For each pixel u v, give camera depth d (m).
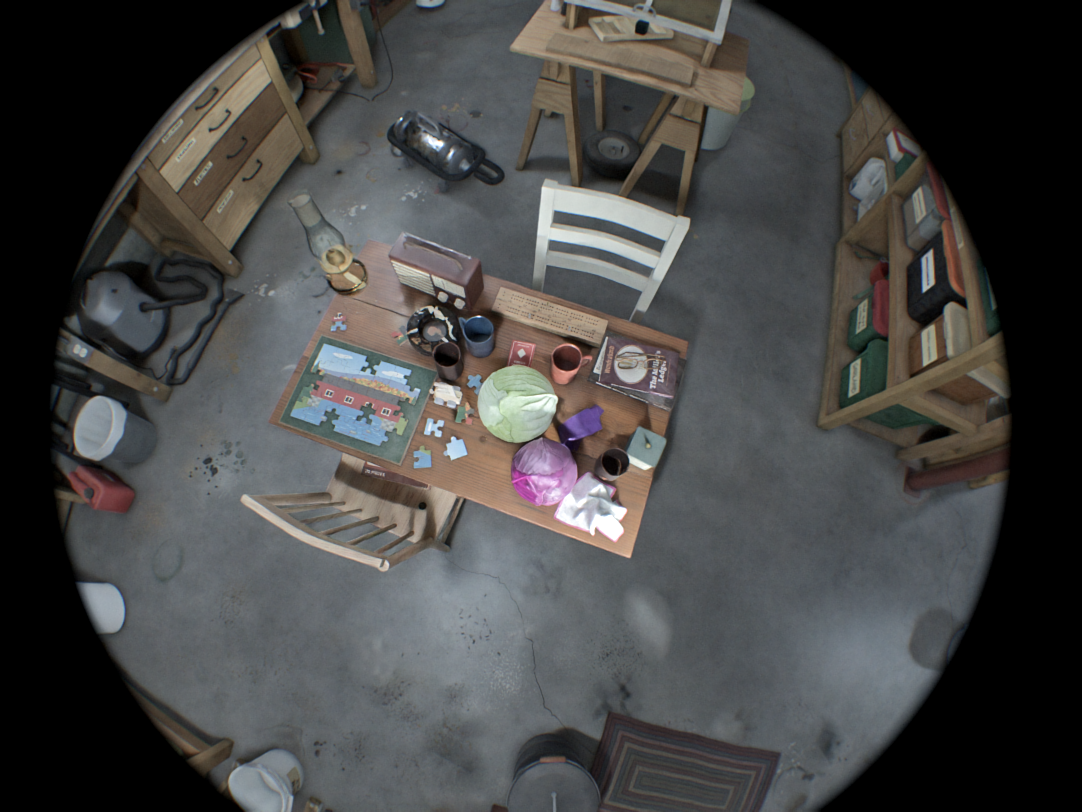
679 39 1.640
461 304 1.153
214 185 1.696
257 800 1.319
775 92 2.589
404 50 2.567
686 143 1.769
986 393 1.303
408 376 1.143
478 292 1.185
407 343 1.175
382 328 1.185
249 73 1.568
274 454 1.818
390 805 1.461
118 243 1.814
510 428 0.992
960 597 1.722
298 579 1.683
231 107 1.581
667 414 1.143
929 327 1.402
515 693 1.599
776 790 1.500
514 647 1.646
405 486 1.352
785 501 1.833
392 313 1.198
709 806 1.481
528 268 2.105
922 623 1.692
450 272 1.079
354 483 1.349
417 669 1.611
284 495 1.079
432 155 2.030
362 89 2.446
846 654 1.659
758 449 1.894
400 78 2.479
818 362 2.024
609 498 1.065
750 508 1.821
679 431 1.904
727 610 1.704
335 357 1.145
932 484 1.724
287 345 1.957
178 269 2.061
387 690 1.584
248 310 2.002
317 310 2.010
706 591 1.723
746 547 1.776
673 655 1.653
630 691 1.612
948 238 1.320
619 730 1.565
